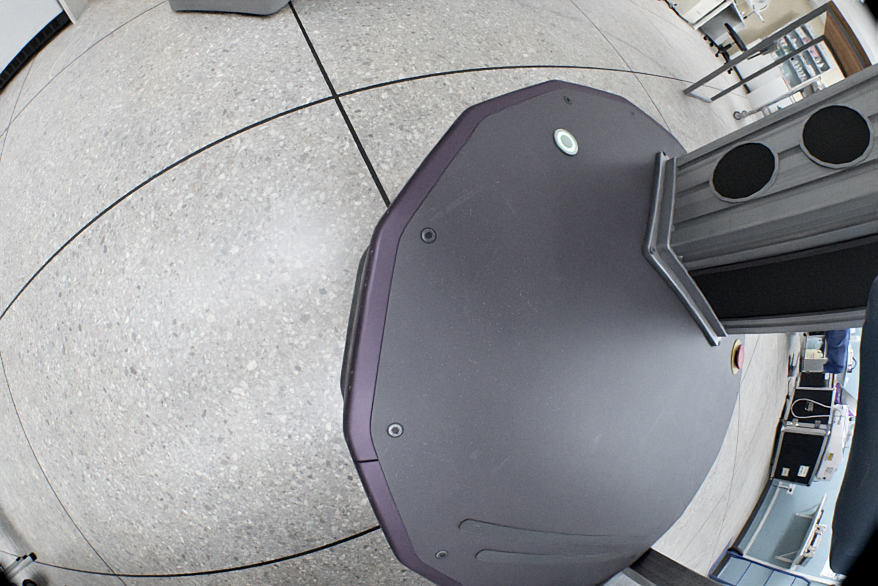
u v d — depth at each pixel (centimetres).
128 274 29.7
